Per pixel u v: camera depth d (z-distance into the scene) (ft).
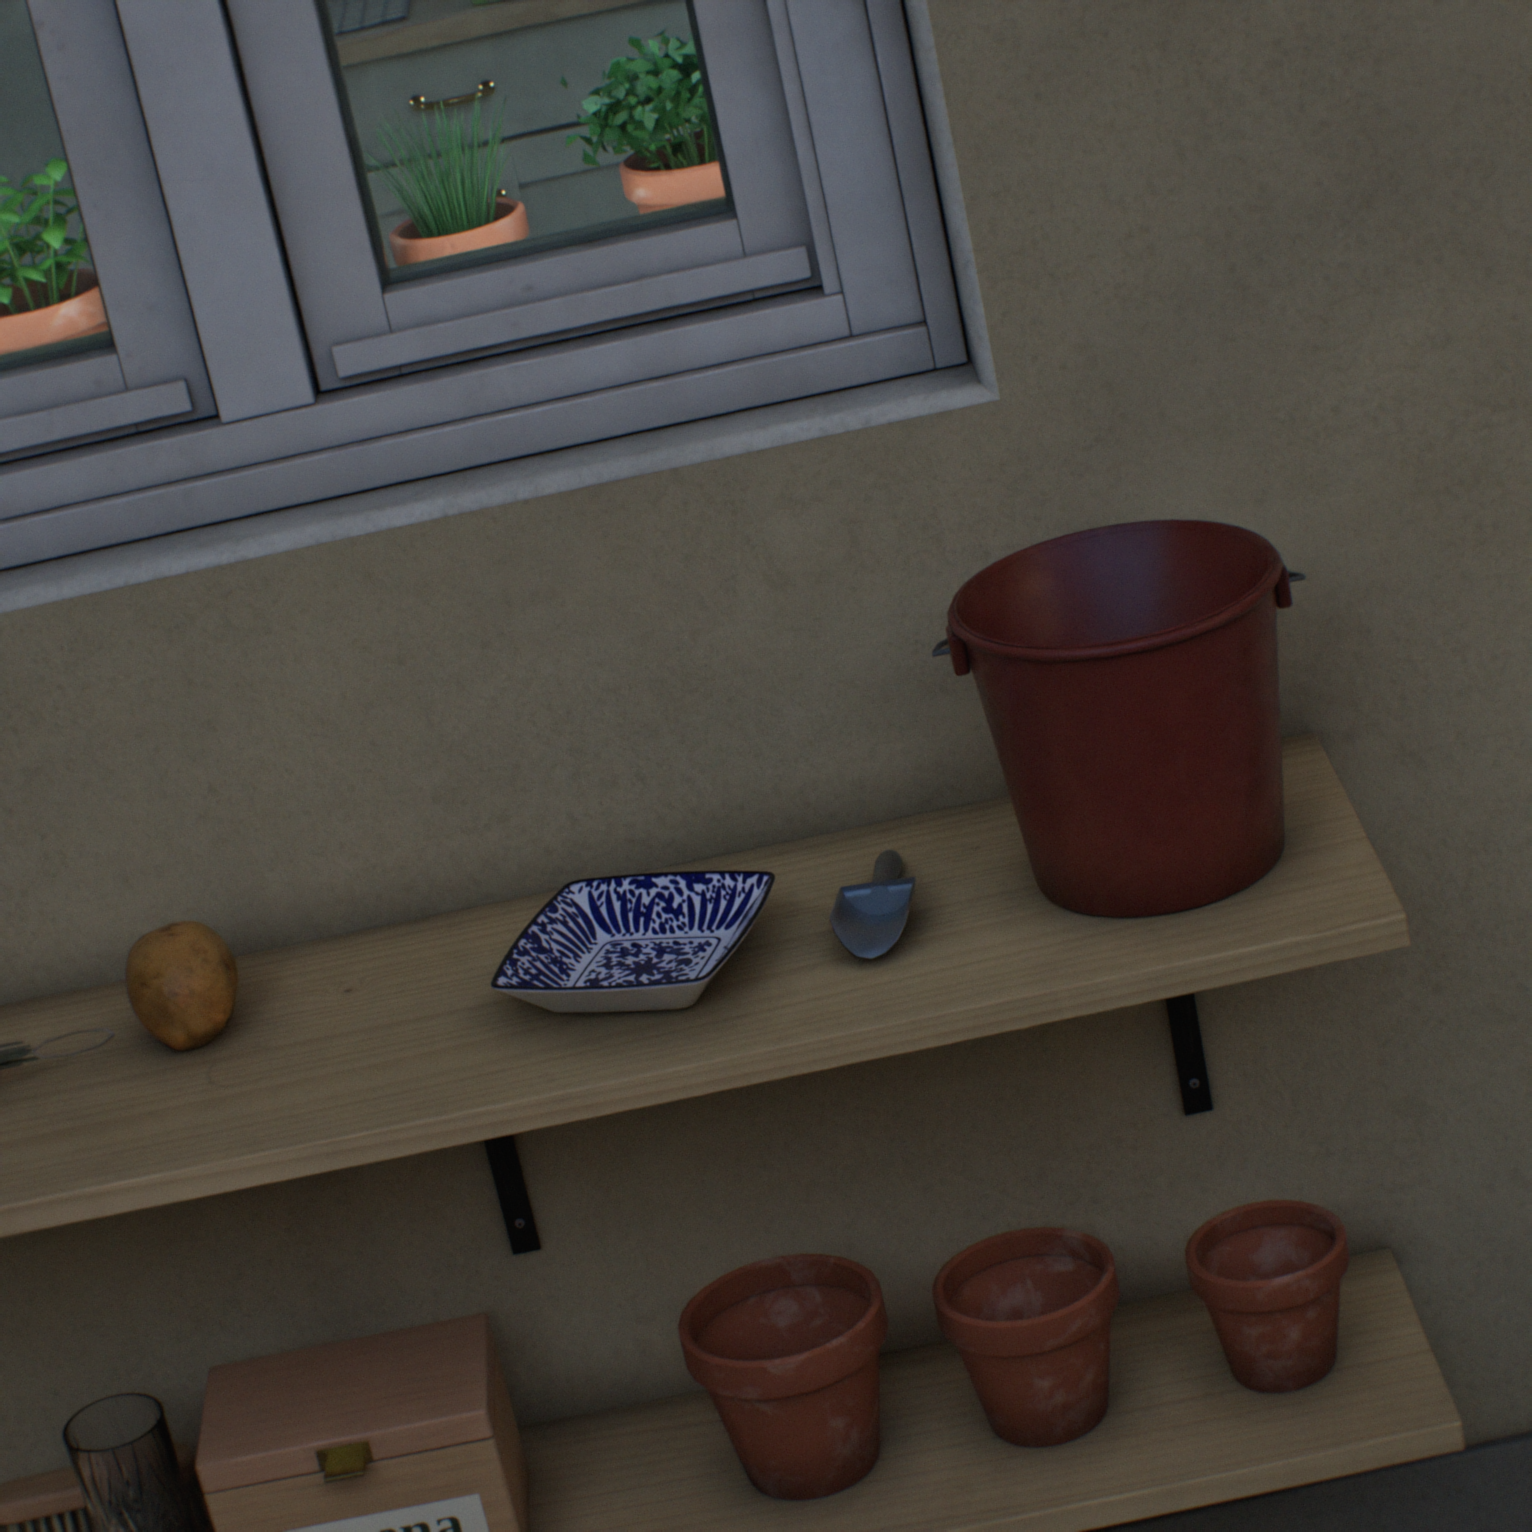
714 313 8.395
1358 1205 9.031
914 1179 8.937
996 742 7.930
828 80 8.158
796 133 8.210
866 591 8.392
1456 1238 9.081
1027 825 7.960
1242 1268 8.741
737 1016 7.854
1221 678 7.672
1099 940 7.837
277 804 8.501
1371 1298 8.881
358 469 8.388
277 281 8.268
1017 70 7.979
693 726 8.487
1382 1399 8.495
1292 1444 8.410
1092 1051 8.839
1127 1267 9.057
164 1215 8.866
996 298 8.161
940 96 7.993
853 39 8.128
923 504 8.324
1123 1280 9.070
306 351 8.398
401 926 8.591
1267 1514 9.294
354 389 8.422
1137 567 8.181
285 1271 8.937
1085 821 7.807
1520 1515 9.341
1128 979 7.681
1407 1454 8.372
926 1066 8.829
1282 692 8.534
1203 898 7.864
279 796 8.494
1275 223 8.132
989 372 8.225
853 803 8.576
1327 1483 9.281
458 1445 8.419
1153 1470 8.430
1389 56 8.009
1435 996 8.837
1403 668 8.529
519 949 8.106
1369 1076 8.905
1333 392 8.280
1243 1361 8.591
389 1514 8.472
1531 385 8.298
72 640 8.331
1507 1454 9.272
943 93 7.989
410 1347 8.697
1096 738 7.689
